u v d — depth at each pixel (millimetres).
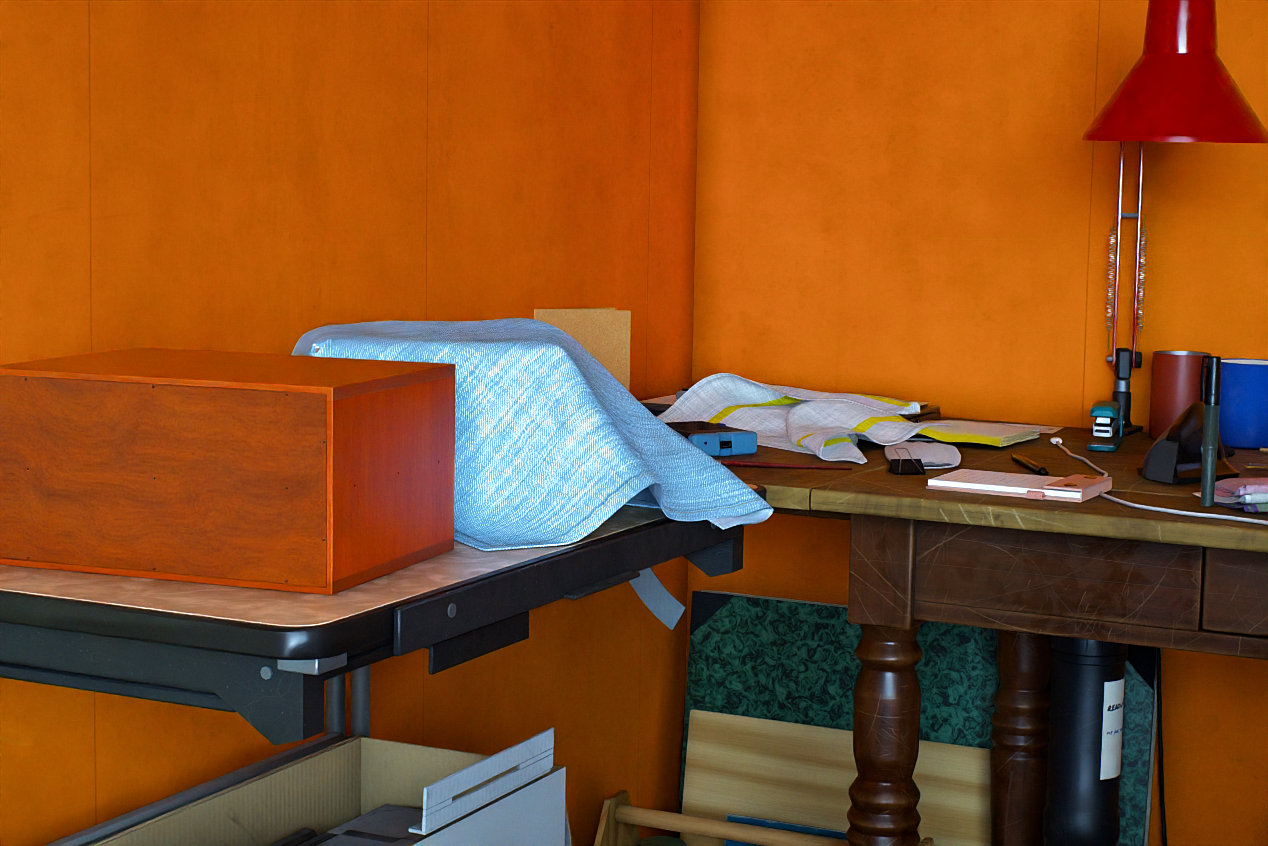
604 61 2647
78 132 1814
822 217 2833
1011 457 2396
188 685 1330
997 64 2715
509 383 1627
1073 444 2522
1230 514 2027
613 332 2344
